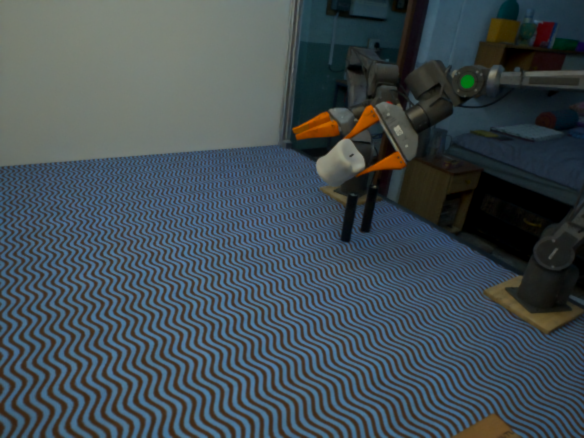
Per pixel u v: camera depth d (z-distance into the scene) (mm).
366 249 965
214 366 606
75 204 1023
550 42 3171
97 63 1209
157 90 1330
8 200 1007
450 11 2668
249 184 1254
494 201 2873
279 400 564
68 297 711
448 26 2713
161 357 612
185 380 579
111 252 848
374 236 1028
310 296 781
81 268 789
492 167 2863
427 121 815
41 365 577
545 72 694
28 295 705
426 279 875
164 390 561
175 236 932
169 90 1349
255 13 1394
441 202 2821
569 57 3309
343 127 948
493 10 2879
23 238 863
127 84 1275
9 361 578
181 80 1356
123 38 1218
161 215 1016
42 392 539
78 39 1161
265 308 737
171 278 789
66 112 1219
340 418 548
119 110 1294
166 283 773
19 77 1125
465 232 3200
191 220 1008
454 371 645
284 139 1639
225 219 1031
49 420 505
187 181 1226
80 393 543
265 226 1018
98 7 1154
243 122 1539
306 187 1278
